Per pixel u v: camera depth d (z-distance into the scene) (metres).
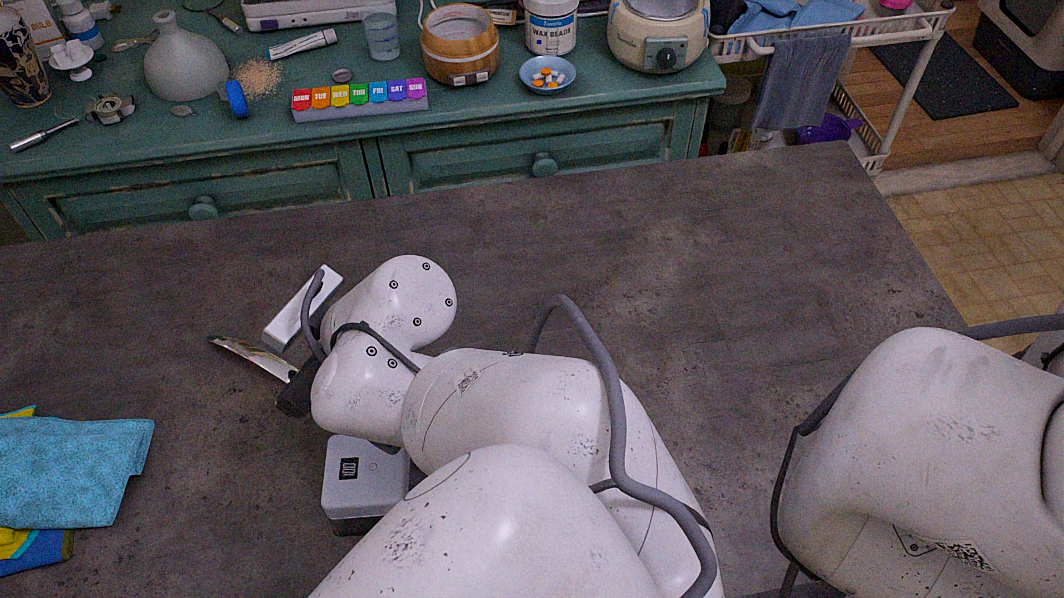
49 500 0.742
